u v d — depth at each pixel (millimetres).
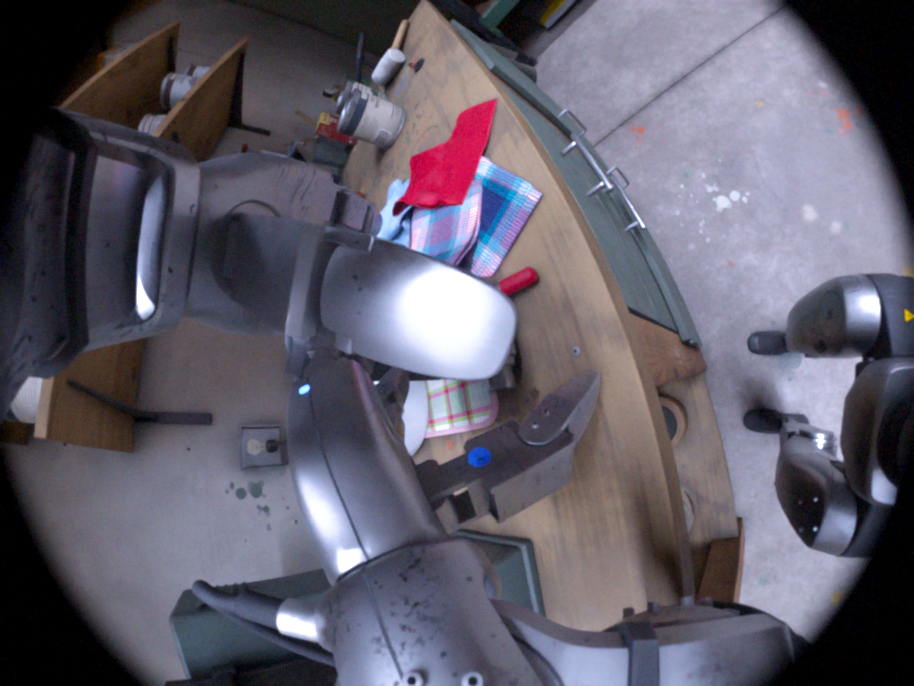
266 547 481
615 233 425
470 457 95
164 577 316
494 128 306
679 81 736
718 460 587
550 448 92
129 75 333
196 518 416
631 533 161
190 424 485
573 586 185
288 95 1040
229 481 495
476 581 50
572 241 223
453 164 353
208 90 472
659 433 166
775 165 529
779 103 465
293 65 1150
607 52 969
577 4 1057
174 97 434
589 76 1068
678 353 415
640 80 868
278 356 679
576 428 107
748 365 636
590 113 1087
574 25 1097
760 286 612
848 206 364
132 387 397
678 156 798
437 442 353
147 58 365
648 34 787
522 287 250
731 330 686
